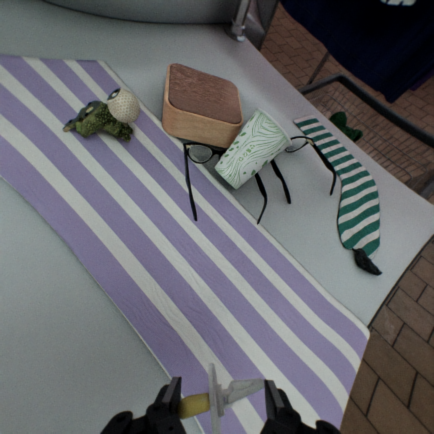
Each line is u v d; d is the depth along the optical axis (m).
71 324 0.268
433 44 0.407
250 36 2.023
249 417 0.275
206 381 0.276
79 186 0.344
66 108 0.404
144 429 0.157
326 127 0.647
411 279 1.767
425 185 1.113
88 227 0.318
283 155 0.534
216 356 0.291
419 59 0.416
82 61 0.466
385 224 0.520
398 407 1.305
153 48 0.569
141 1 0.574
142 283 0.305
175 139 0.451
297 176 0.513
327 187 0.525
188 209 0.382
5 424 0.235
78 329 0.267
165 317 0.294
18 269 0.279
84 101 0.424
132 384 0.259
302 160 0.546
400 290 1.686
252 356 0.305
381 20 0.423
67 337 0.262
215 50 0.657
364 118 2.802
